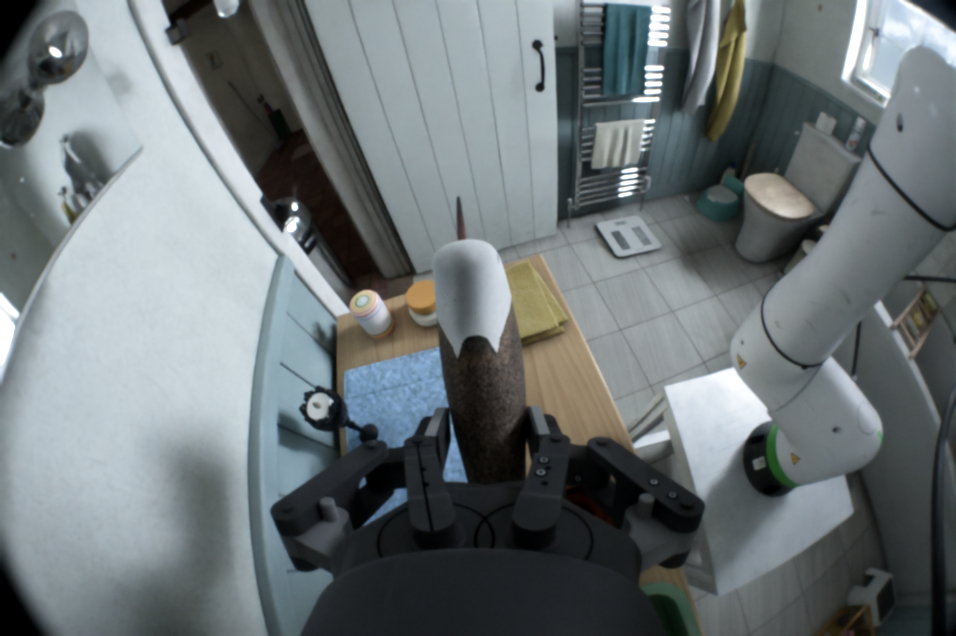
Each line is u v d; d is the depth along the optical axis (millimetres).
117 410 135
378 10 727
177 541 142
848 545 648
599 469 119
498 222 1652
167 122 216
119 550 82
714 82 1293
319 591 269
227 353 303
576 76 1209
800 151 1198
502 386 160
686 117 1476
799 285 260
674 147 1644
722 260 1607
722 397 542
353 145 1161
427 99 1051
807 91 1049
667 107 1410
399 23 787
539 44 954
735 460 470
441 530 68
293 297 482
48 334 79
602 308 1531
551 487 89
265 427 305
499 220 1643
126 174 165
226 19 2181
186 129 254
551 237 1842
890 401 663
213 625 121
